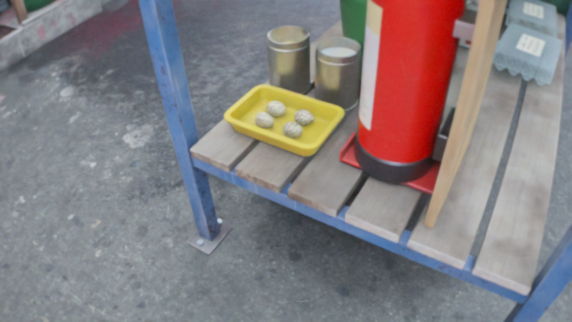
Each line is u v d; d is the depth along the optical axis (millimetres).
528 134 644
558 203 845
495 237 504
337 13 1540
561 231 791
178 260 787
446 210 539
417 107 483
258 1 1650
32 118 1148
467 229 516
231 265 776
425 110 487
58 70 1345
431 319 681
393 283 736
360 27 677
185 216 864
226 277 758
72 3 1555
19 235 833
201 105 1141
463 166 596
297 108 690
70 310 707
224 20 1530
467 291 714
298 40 725
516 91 733
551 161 597
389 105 491
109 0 1778
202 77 1244
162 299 727
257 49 1353
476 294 708
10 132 1106
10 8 1611
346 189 573
